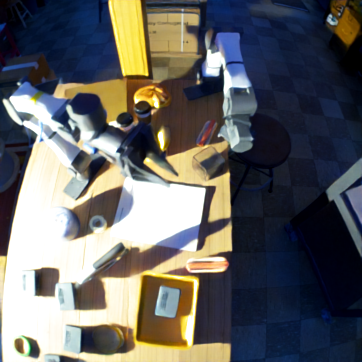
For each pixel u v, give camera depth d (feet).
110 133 1.577
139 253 2.658
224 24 8.401
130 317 2.371
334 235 4.549
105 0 9.449
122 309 2.403
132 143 1.495
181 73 7.111
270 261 4.979
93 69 7.227
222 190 2.972
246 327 4.423
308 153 6.069
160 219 2.791
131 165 1.586
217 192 2.961
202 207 2.880
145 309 2.402
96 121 1.468
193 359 2.197
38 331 2.221
